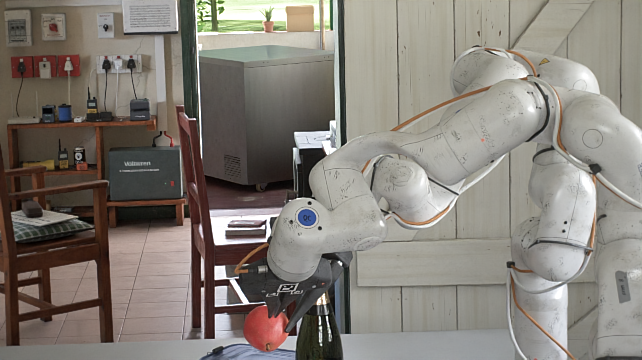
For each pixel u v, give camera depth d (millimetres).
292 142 9538
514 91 2050
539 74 2627
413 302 3708
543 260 2615
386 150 2134
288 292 2282
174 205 8756
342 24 3645
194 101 8661
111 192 8508
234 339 3272
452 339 3230
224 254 5940
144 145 8693
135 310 6734
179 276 7347
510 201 3662
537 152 2693
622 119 2002
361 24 3592
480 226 3673
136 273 7439
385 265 3672
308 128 9592
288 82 9463
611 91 3612
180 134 6268
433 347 3175
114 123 8426
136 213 8747
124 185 8505
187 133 6275
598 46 3594
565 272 2621
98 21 8486
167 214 8758
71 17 8546
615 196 2038
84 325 6506
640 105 3617
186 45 8594
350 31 3596
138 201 8495
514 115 2037
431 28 3592
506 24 3588
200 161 5850
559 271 2618
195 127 5824
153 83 8636
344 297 3777
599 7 3579
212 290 5943
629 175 2014
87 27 8561
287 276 2168
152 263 7637
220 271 7429
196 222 6342
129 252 7900
